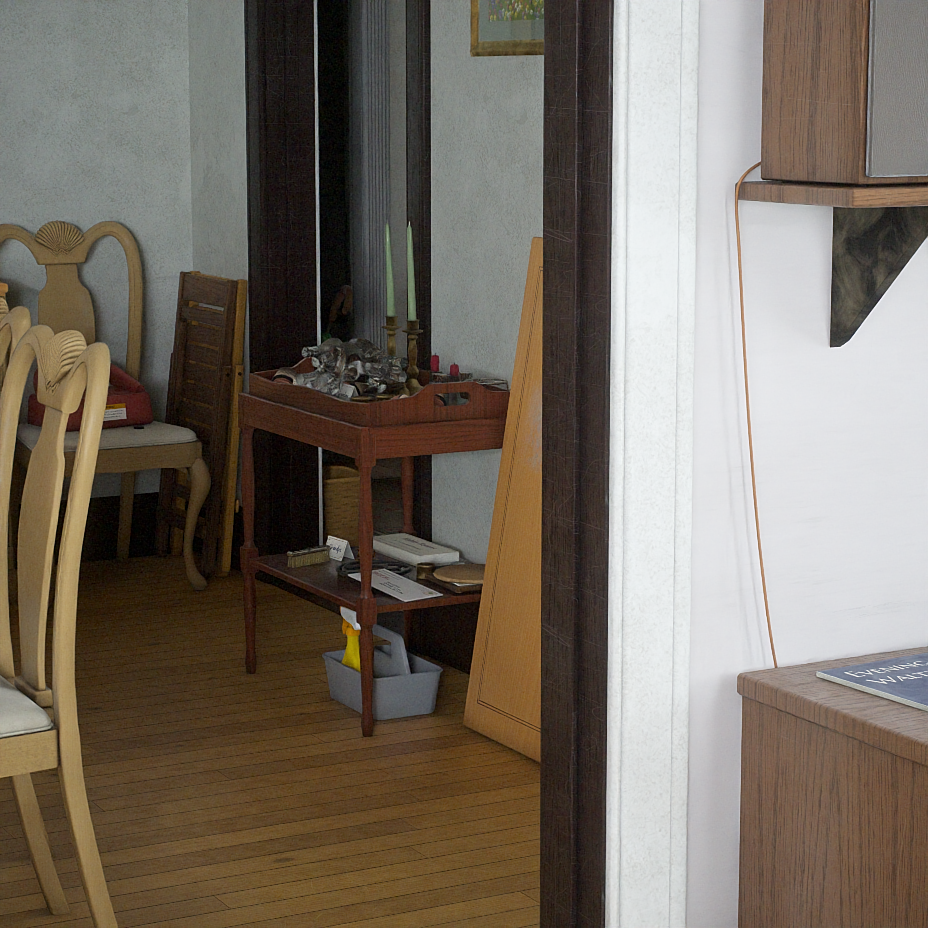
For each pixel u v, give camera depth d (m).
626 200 2.816
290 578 5.712
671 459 2.891
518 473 5.360
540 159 5.507
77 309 7.141
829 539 3.050
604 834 2.944
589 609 2.928
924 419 3.097
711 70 2.864
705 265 2.899
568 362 2.905
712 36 2.858
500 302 5.725
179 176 7.384
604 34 2.796
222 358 7.062
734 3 2.866
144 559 7.437
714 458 2.946
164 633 6.432
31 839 4.208
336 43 11.383
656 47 2.799
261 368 6.982
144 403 6.943
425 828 4.743
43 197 7.184
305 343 7.009
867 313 2.951
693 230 2.857
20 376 4.116
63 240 7.121
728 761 3.022
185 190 7.399
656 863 2.966
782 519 3.009
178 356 7.369
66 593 3.760
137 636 6.398
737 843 3.047
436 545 5.932
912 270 3.053
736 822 3.042
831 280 2.989
